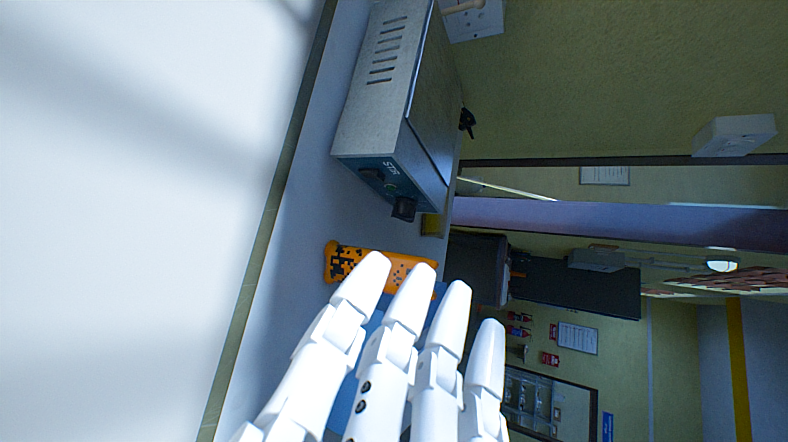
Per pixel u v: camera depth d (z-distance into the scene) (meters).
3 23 0.099
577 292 2.569
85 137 0.118
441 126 0.307
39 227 0.109
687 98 0.556
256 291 0.198
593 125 0.688
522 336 5.409
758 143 0.578
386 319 0.096
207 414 0.173
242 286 0.189
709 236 1.455
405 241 0.426
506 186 3.503
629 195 2.943
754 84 0.499
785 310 2.849
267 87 0.195
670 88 0.540
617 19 0.433
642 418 4.577
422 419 0.079
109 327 0.129
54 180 0.112
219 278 0.174
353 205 0.297
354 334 0.080
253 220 0.192
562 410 7.883
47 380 0.113
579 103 0.623
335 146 0.244
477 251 2.598
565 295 2.601
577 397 7.827
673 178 2.828
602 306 2.466
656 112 0.608
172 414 0.155
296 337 0.235
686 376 4.502
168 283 0.149
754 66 0.467
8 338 0.104
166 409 0.153
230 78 0.172
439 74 0.290
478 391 0.099
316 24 0.233
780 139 0.619
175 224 0.151
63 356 0.117
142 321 0.140
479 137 0.836
